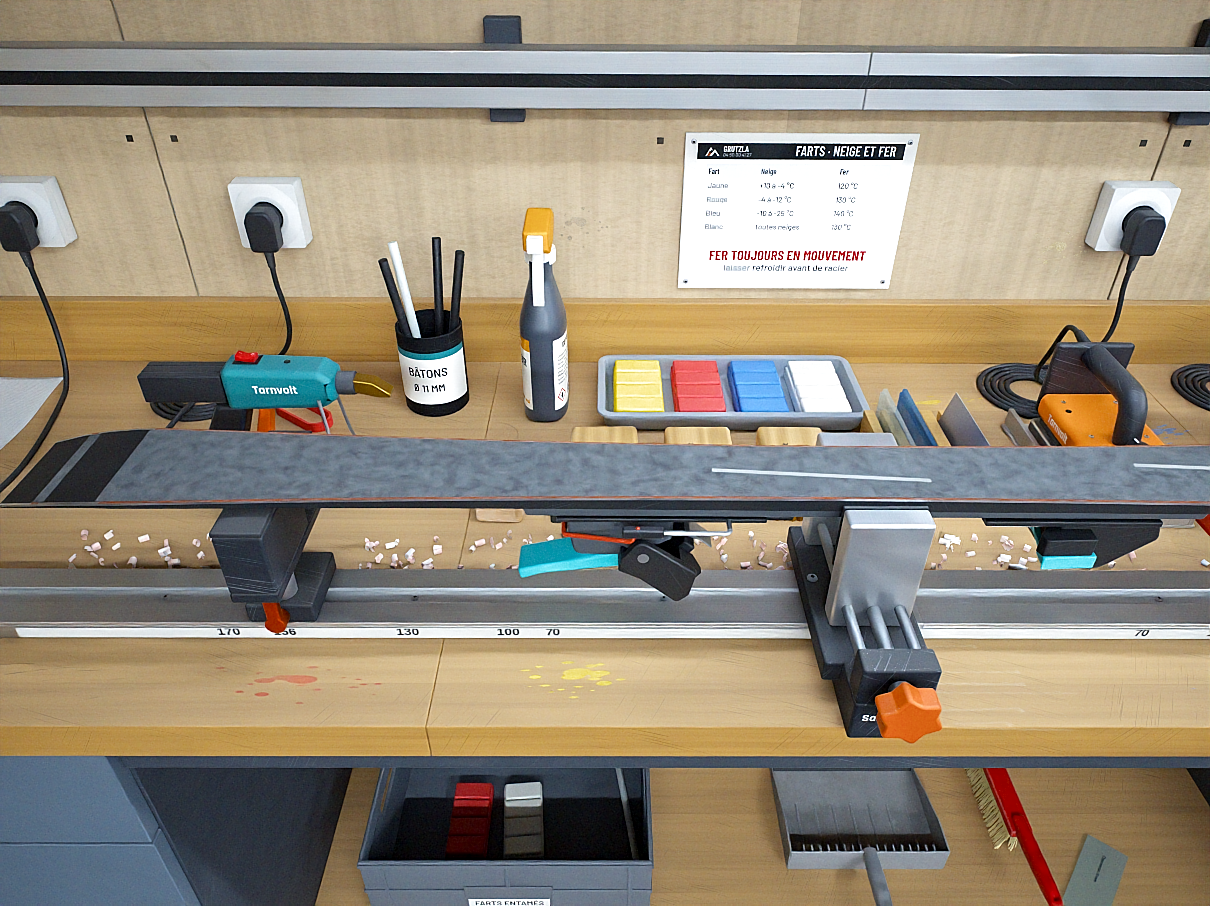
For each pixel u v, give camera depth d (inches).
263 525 26.51
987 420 42.48
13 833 32.63
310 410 42.89
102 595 31.48
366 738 27.99
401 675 29.34
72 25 37.98
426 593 31.65
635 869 46.56
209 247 43.91
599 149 41.15
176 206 42.68
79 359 46.74
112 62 36.59
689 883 52.12
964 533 35.53
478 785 55.67
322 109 40.05
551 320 39.19
